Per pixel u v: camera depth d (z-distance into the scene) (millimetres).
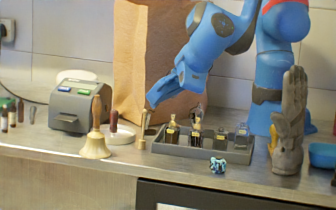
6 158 1990
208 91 2412
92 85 2092
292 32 1998
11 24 2489
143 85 2118
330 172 1897
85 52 2483
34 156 1921
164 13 2091
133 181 1914
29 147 1926
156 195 1863
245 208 1813
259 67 2128
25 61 2547
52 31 2493
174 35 2137
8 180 2006
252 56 2346
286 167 1842
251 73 2361
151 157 1915
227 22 1840
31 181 1989
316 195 1759
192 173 1827
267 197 1815
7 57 2560
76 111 2037
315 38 2283
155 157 1917
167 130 1954
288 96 1791
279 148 1846
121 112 2224
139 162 1875
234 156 1904
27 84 2512
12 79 2561
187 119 2252
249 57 2349
